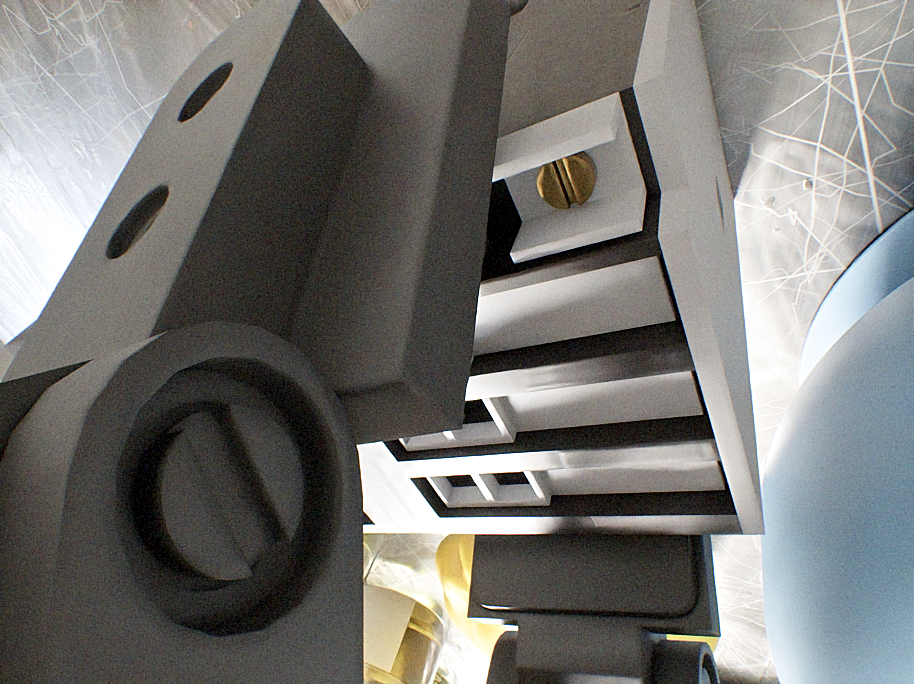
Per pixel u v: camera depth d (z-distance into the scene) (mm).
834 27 85
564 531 70
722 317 53
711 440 53
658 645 72
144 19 121
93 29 126
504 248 51
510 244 51
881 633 64
